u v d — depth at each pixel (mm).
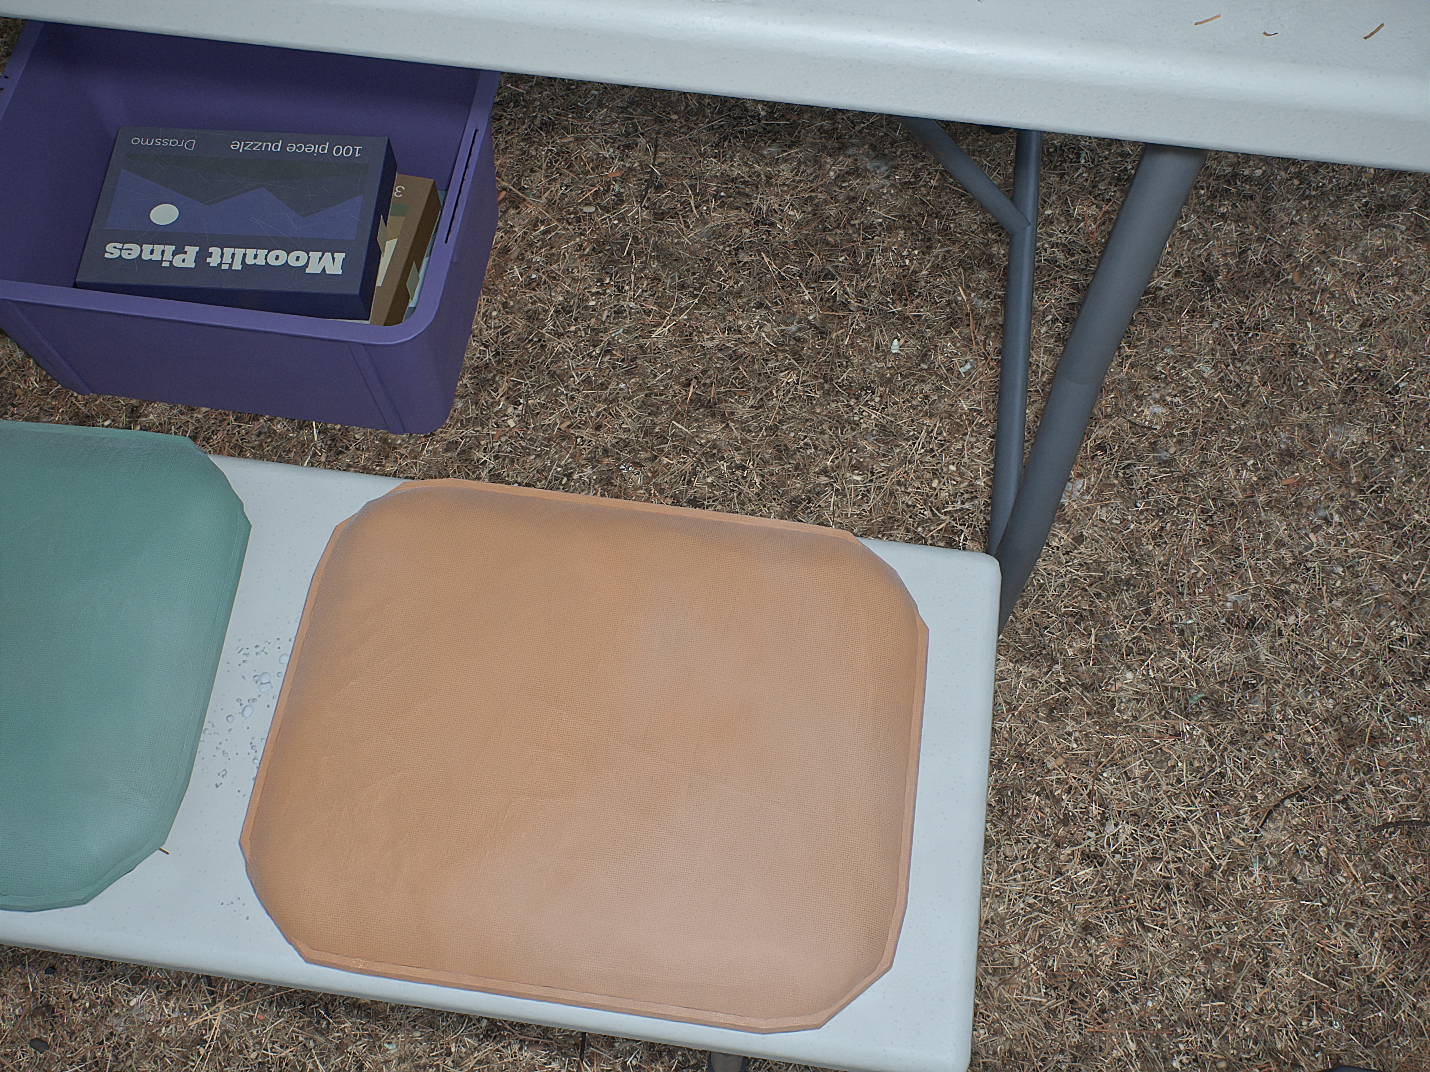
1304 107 498
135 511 723
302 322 1090
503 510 726
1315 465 1252
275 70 1255
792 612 701
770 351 1301
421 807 660
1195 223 1360
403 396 1192
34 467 736
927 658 707
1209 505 1236
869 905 646
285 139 1228
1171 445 1260
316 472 768
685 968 633
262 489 762
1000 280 1333
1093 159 1392
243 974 666
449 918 641
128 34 1243
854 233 1356
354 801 661
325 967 660
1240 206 1368
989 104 518
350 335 1085
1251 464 1252
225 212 1196
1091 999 1065
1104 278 685
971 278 1334
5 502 728
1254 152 523
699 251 1347
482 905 642
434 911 642
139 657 692
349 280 1167
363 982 658
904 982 656
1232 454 1256
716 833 657
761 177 1383
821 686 685
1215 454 1256
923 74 509
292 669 702
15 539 719
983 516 1231
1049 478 823
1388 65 493
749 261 1342
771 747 673
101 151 1321
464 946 640
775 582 707
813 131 1407
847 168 1388
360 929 642
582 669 691
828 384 1287
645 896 644
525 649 694
